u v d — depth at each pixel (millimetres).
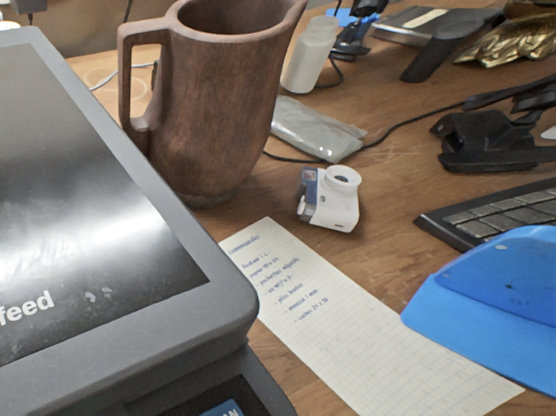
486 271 324
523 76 579
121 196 256
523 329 332
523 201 409
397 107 560
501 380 308
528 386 306
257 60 300
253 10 348
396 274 367
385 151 494
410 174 464
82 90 347
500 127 454
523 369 312
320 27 521
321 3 852
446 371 308
